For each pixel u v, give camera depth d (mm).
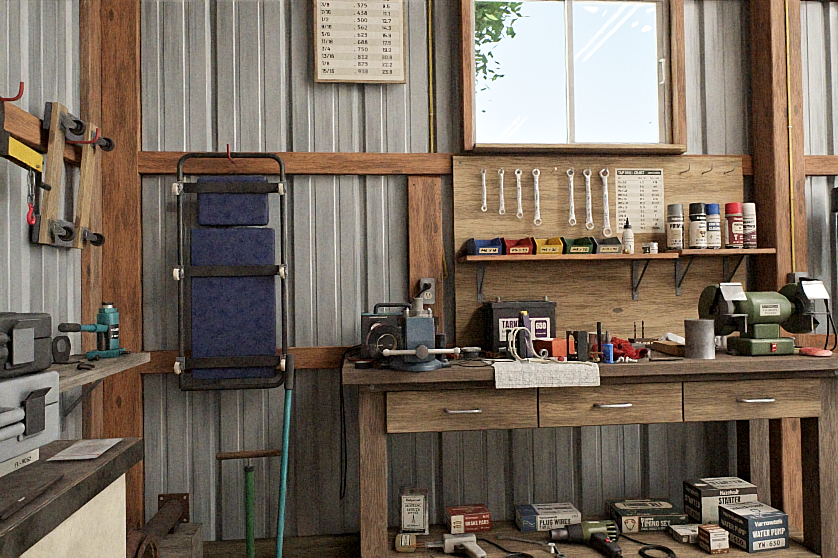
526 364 2024
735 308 2213
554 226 2603
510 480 2632
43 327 871
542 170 2602
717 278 2670
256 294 2431
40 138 1973
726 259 2671
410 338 1834
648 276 2639
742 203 2687
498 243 2431
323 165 2529
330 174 2552
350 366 2074
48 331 882
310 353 2509
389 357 2125
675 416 2080
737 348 2235
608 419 2057
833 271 2794
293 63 2563
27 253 1965
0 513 673
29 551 737
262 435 2522
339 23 2540
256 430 2520
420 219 2564
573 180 2615
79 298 2319
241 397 2519
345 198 2573
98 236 2220
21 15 1970
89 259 2335
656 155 2670
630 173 2640
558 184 2608
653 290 2640
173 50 2517
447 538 2208
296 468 2536
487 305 2444
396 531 2417
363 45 2548
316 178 2563
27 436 812
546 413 2037
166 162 2468
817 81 2792
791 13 2594
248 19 2548
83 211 2203
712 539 2168
